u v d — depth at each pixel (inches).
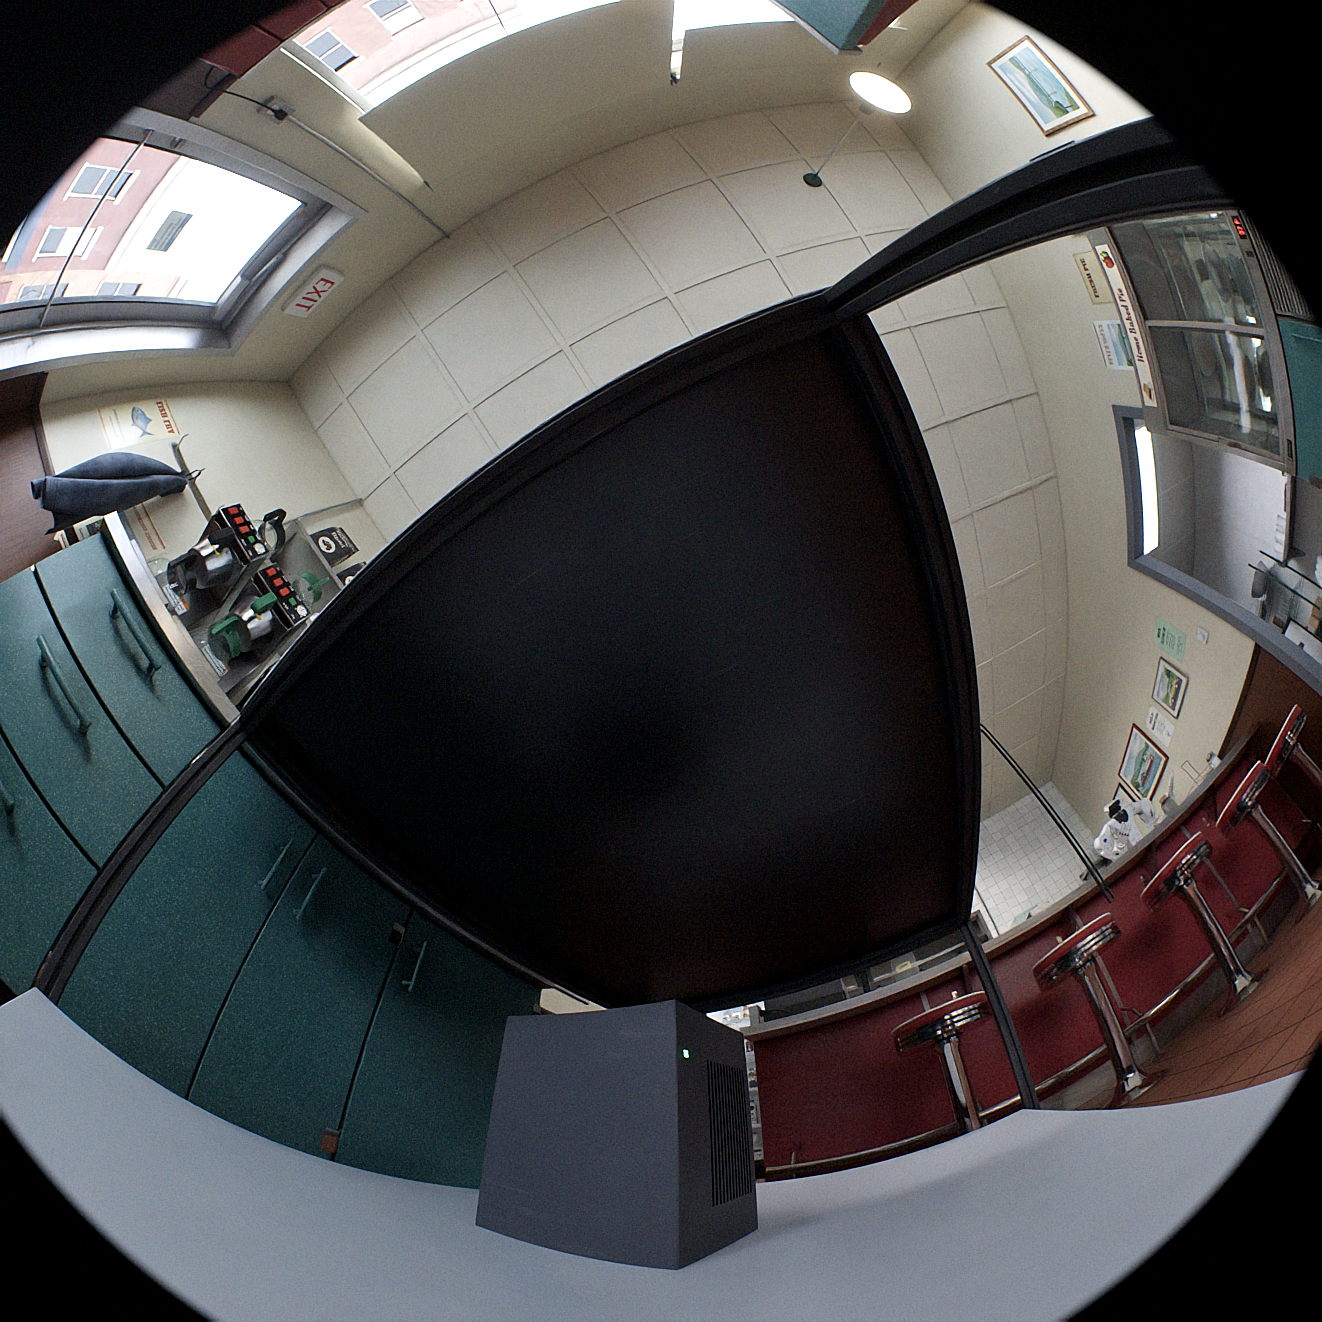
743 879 29.14
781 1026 56.50
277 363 58.25
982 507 81.62
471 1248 5.28
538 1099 13.65
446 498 16.37
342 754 24.05
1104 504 60.45
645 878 29.07
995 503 80.82
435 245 54.64
